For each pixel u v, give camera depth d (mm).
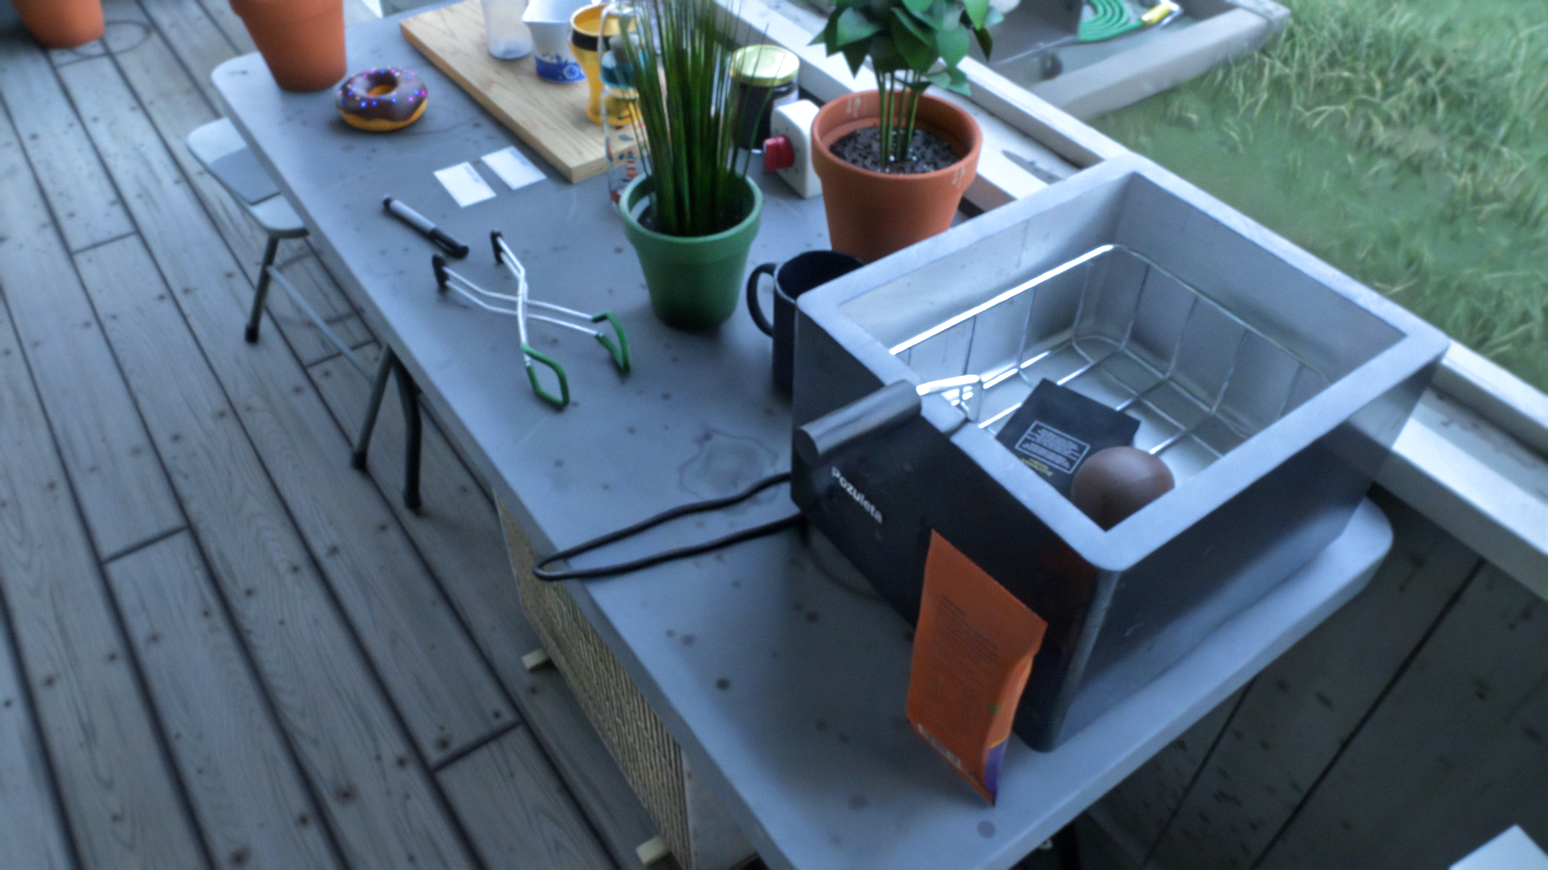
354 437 1933
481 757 1513
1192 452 813
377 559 1748
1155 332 871
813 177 1127
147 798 1463
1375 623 941
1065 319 895
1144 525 583
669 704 736
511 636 1651
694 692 740
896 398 590
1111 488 708
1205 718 1181
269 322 2146
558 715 1560
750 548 826
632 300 1027
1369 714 993
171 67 2855
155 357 2072
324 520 1802
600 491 863
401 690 1584
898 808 685
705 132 867
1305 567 819
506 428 910
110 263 2272
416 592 1704
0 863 1397
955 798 690
